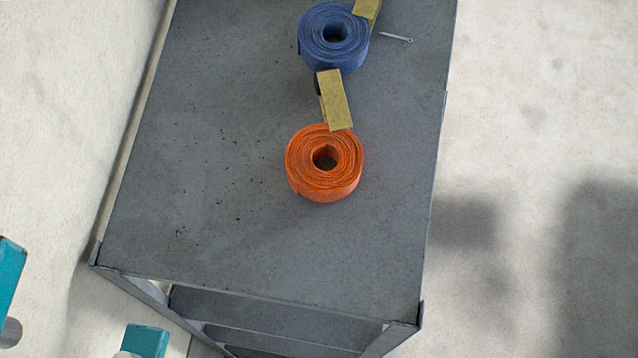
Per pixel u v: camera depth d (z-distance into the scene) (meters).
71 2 0.606
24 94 0.550
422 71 0.819
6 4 0.499
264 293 0.716
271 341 1.477
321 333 1.092
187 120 0.795
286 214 0.750
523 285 2.028
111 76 0.730
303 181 0.728
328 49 0.792
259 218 0.748
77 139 0.670
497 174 2.164
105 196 0.775
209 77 0.817
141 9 0.787
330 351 1.469
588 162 2.179
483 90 2.279
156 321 1.114
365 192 0.760
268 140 0.785
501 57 2.328
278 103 0.803
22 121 0.555
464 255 2.062
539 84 2.287
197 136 0.787
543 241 2.079
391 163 0.773
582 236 2.085
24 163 0.571
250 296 0.730
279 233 0.742
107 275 0.754
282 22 0.847
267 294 0.716
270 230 0.743
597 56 2.328
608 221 2.104
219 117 0.796
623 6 2.406
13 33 0.517
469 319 1.989
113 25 0.712
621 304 2.006
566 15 2.392
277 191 0.761
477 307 2.003
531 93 2.274
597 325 1.983
